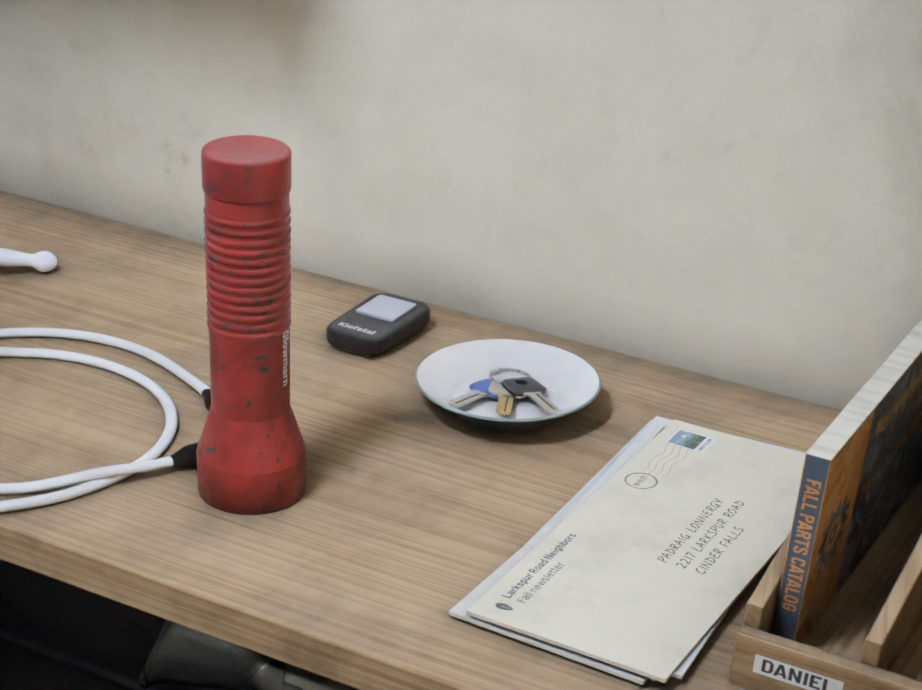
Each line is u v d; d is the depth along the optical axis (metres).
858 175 1.027
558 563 0.922
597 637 0.866
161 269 1.248
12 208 1.333
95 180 1.313
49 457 1.014
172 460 1.000
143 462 0.993
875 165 1.019
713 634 0.890
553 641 0.862
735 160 1.060
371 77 1.154
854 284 1.062
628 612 0.886
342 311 1.201
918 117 0.994
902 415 0.911
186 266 1.254
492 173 1.145
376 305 1.166
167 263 1.257
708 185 1.076
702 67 1.041
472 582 0.921
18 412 1.059
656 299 1.133
